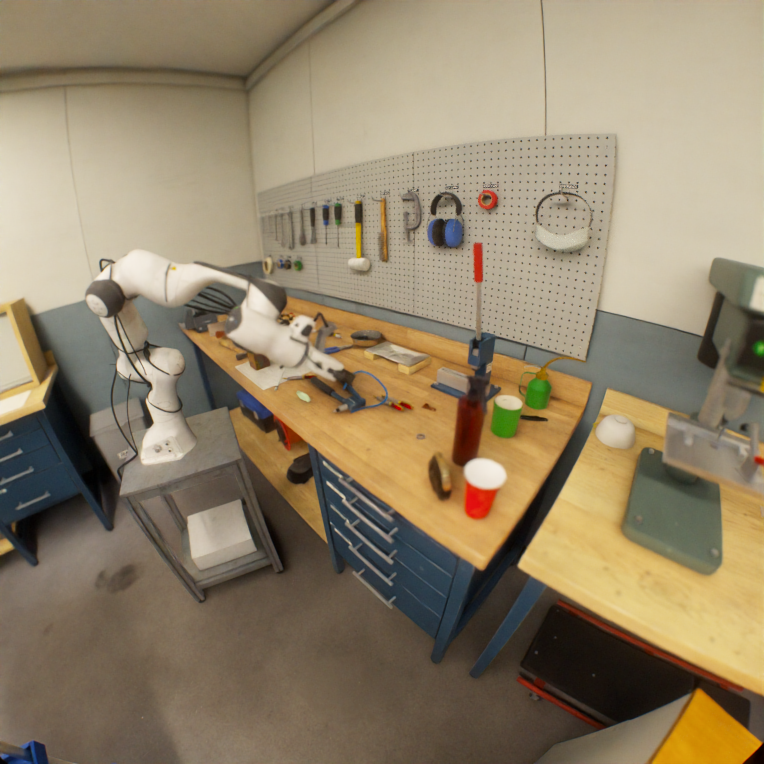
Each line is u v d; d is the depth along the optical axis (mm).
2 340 1031
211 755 611
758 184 414
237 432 2074
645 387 782
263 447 1931
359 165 1277
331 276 1682
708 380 639
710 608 324
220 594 1202
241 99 1739
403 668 941
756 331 301
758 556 366
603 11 478
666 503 515
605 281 788
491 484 605
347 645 1030
